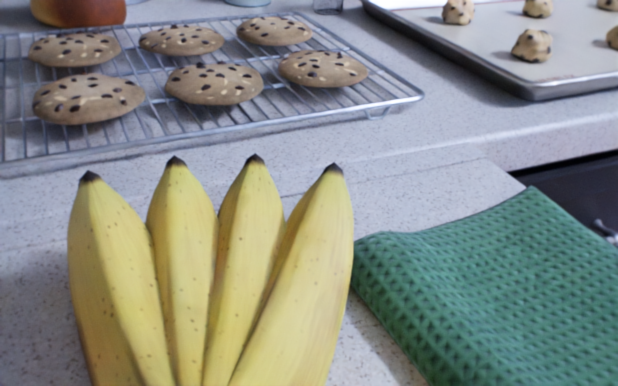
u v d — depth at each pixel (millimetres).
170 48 500
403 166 380
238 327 196
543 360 227
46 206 322
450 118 451
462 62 545
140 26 583
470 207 341
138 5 700
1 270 275
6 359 229
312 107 457
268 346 187
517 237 301
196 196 247
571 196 533
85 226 226
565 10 754
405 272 257
